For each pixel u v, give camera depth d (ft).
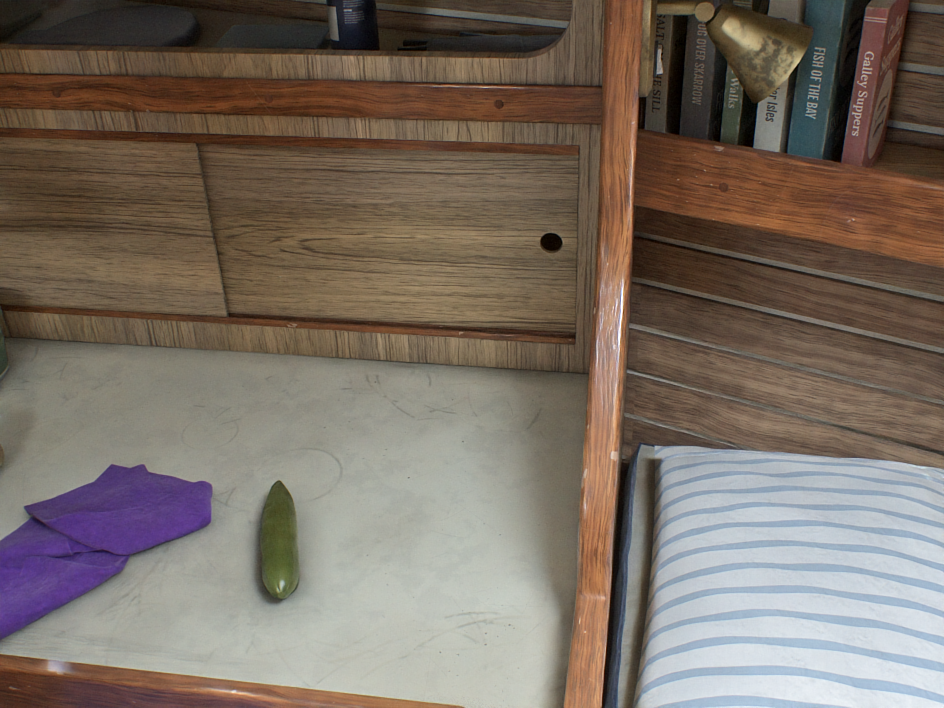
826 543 3.321
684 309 4.448
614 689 3.419
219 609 3.268
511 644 3.114
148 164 4.056
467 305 4.201
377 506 3.628
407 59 3.651
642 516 4.062
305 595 3.302
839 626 3.052
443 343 4.253
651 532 3.984
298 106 3.781
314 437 3.953
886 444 4.215
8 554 3.371
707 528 3.503
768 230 3.425
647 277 4.481
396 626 3.186
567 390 4.139
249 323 4.359
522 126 3.713
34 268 4.406
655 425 4.691
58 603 3.259
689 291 4.435
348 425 4.006
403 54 3.665
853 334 4.148
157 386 4.262
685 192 3.505
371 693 2.988
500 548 3.440
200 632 3.194
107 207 4.189
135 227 4.218
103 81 3.851
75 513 3.443
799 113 3.396
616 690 3.418
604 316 2.931
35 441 3.995
